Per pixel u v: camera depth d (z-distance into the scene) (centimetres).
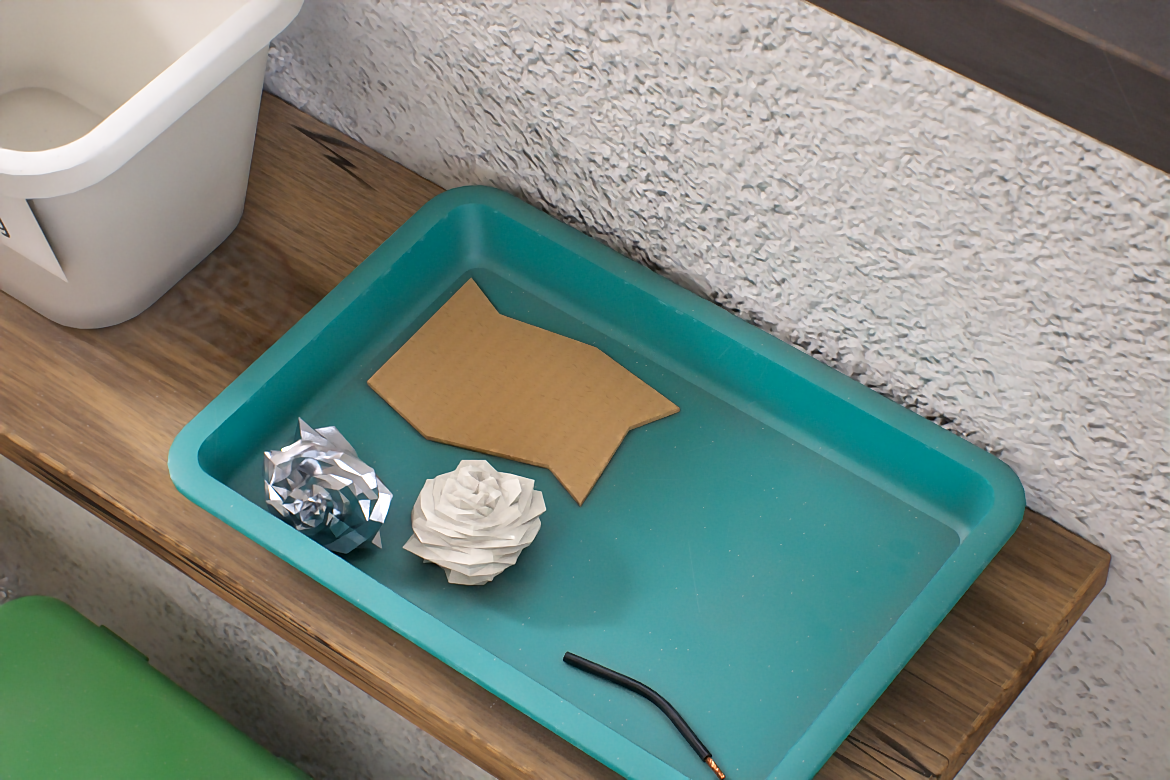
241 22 99.9
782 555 99.5
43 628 152.9
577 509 101.1
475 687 96.7
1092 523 99.4
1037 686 108.7
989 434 99.9
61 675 150.8
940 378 99.6
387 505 98.8
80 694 150.0
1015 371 96.5
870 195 95.3
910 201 94.1
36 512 166.3
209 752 147.4
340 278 109.3
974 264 94.1
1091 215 88.7
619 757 91.2
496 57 104.2
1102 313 91.5
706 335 103.4
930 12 87.3
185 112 101.2
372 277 105.3
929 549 99.4
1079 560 99.4
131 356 107.0
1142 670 103.4
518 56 103.2
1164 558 98.1
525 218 107.0
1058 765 111.5
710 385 104.5
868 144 93.5
